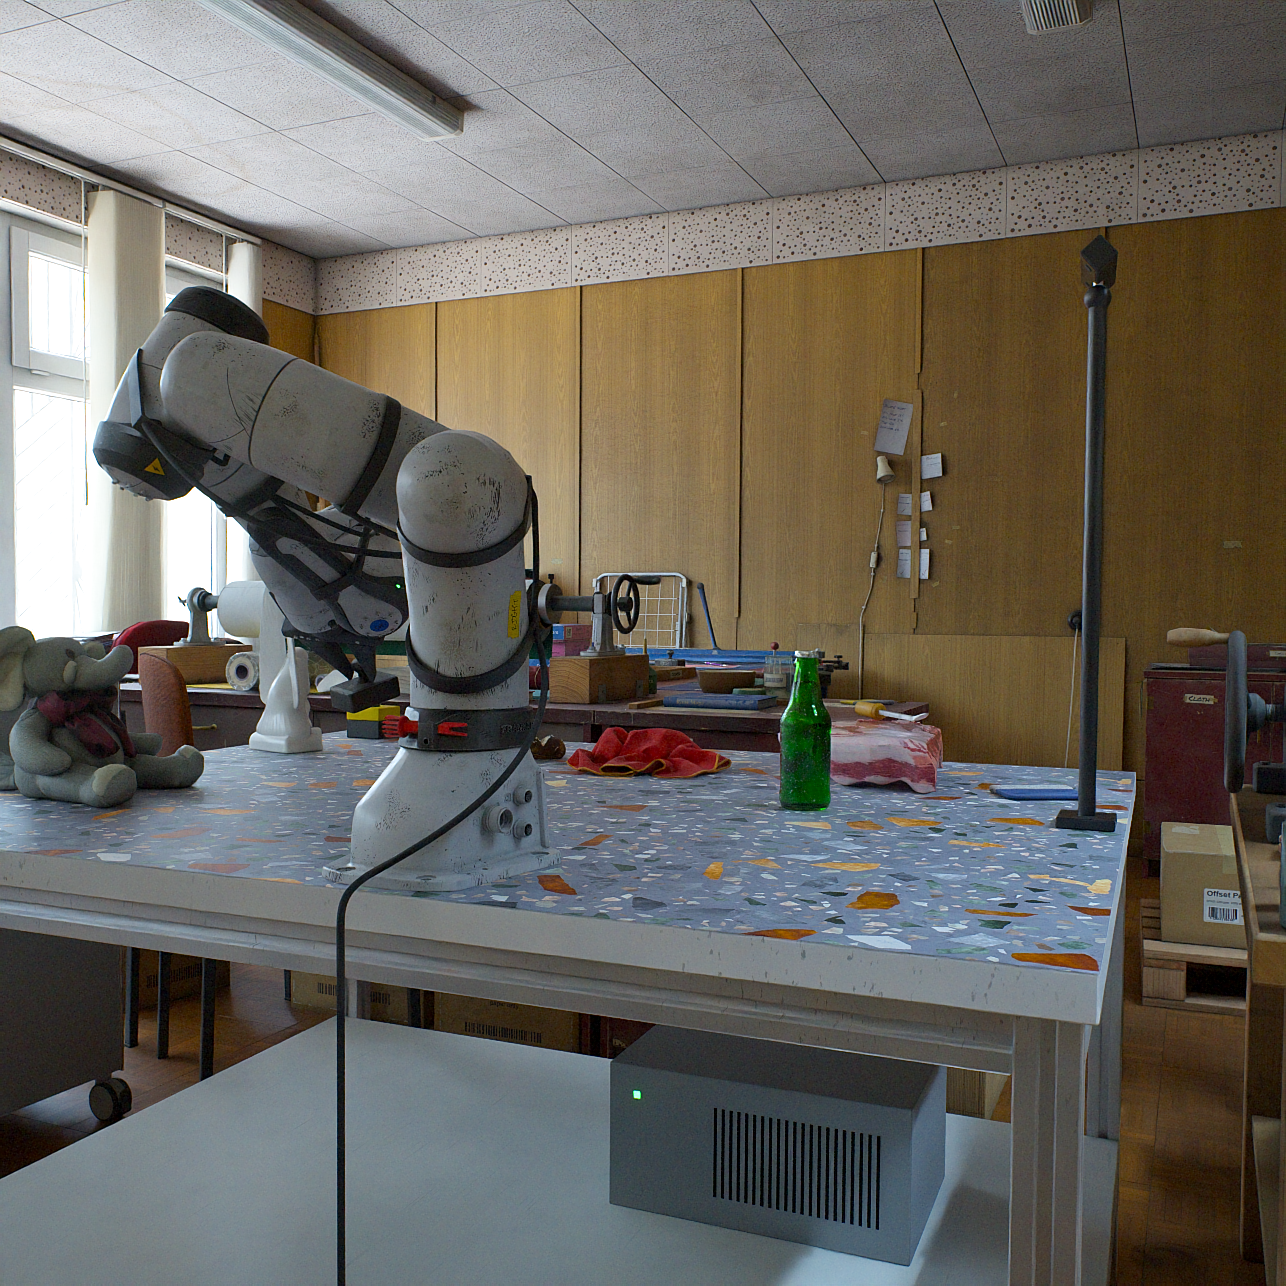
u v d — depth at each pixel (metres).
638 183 5.399
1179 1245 1.957
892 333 5.390
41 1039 2.264
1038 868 1.133
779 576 5.637
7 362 5.090
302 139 4.916
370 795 1.088
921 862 1.156
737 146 4.958
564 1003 0.967
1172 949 3.137
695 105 4.558
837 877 1.089
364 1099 1.920
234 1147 1.747
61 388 5.333
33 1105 2.472
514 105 4.567
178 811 1.412
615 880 1.071
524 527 1.107
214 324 1.207
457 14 3.869
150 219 5.427
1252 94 4.426
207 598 3.356
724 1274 1.423
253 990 3.219
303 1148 1.745
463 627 1.108
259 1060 2.081
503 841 1.110
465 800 1.069
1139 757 5.037
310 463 1.118
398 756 1.124
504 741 1.121
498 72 4.288
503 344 6.184
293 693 1.997
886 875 1.098
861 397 5.455
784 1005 0.908
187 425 1.142
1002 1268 1.440
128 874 1.123
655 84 4.382
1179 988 3.111
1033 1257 0.837
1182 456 4.934
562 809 1.444
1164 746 4.582
